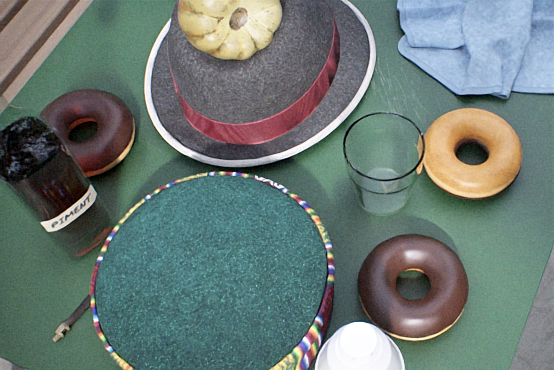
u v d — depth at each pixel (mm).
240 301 643
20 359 711
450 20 906
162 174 806
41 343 718
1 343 718
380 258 720
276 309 645
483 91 849
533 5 912
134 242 681
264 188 714
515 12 883
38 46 1231
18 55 1204
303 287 656
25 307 735
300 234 686
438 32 885
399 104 851
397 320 694
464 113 800
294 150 802
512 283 750
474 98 855
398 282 750
